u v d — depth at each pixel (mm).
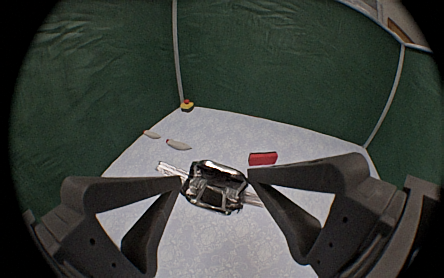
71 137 215
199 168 96
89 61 205
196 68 700
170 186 70
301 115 668
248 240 268
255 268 200
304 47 430
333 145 583
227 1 379
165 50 573
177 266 192
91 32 141
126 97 456
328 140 618
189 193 87
